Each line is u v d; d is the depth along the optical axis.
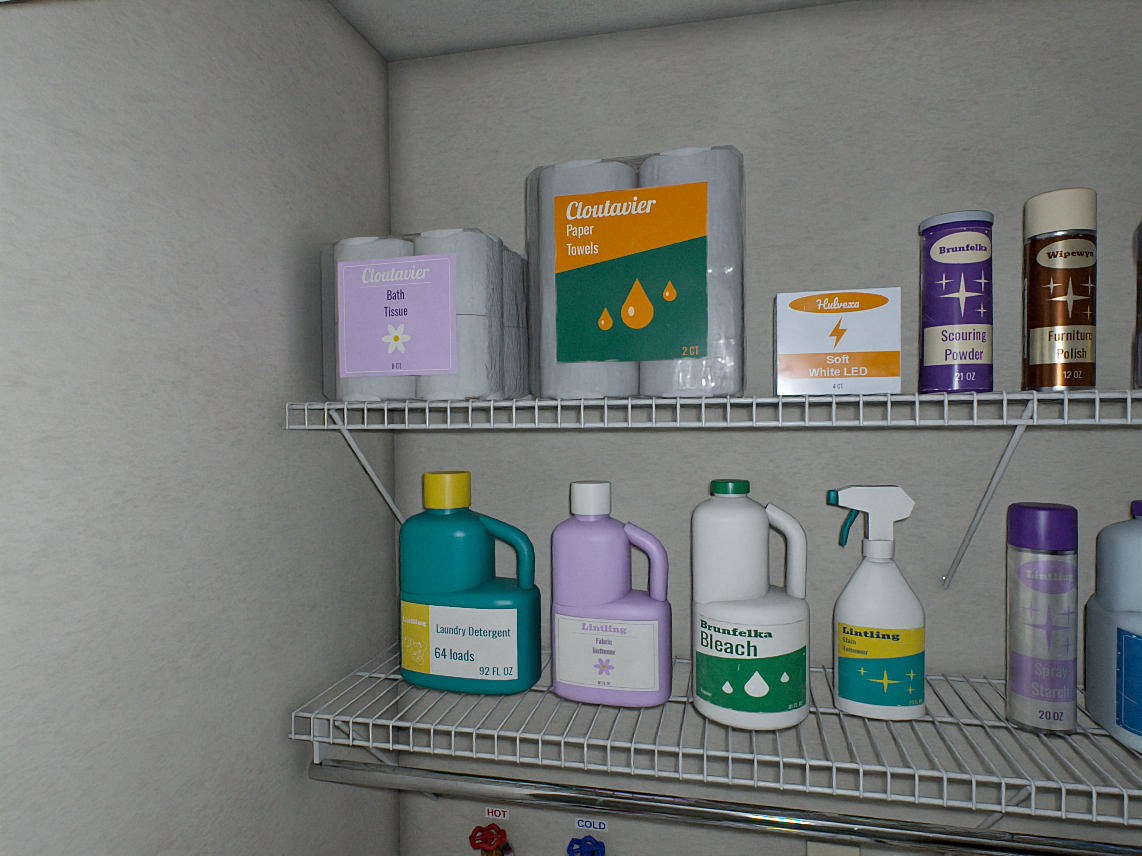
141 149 0.647
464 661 0.894
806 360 0.770
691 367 0.805
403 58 1.108
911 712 0.808
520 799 0.814
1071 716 0.769
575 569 0.864
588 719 1.073
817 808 1.003
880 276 0.967
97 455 0.601
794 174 0.989
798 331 0.771
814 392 0.768
